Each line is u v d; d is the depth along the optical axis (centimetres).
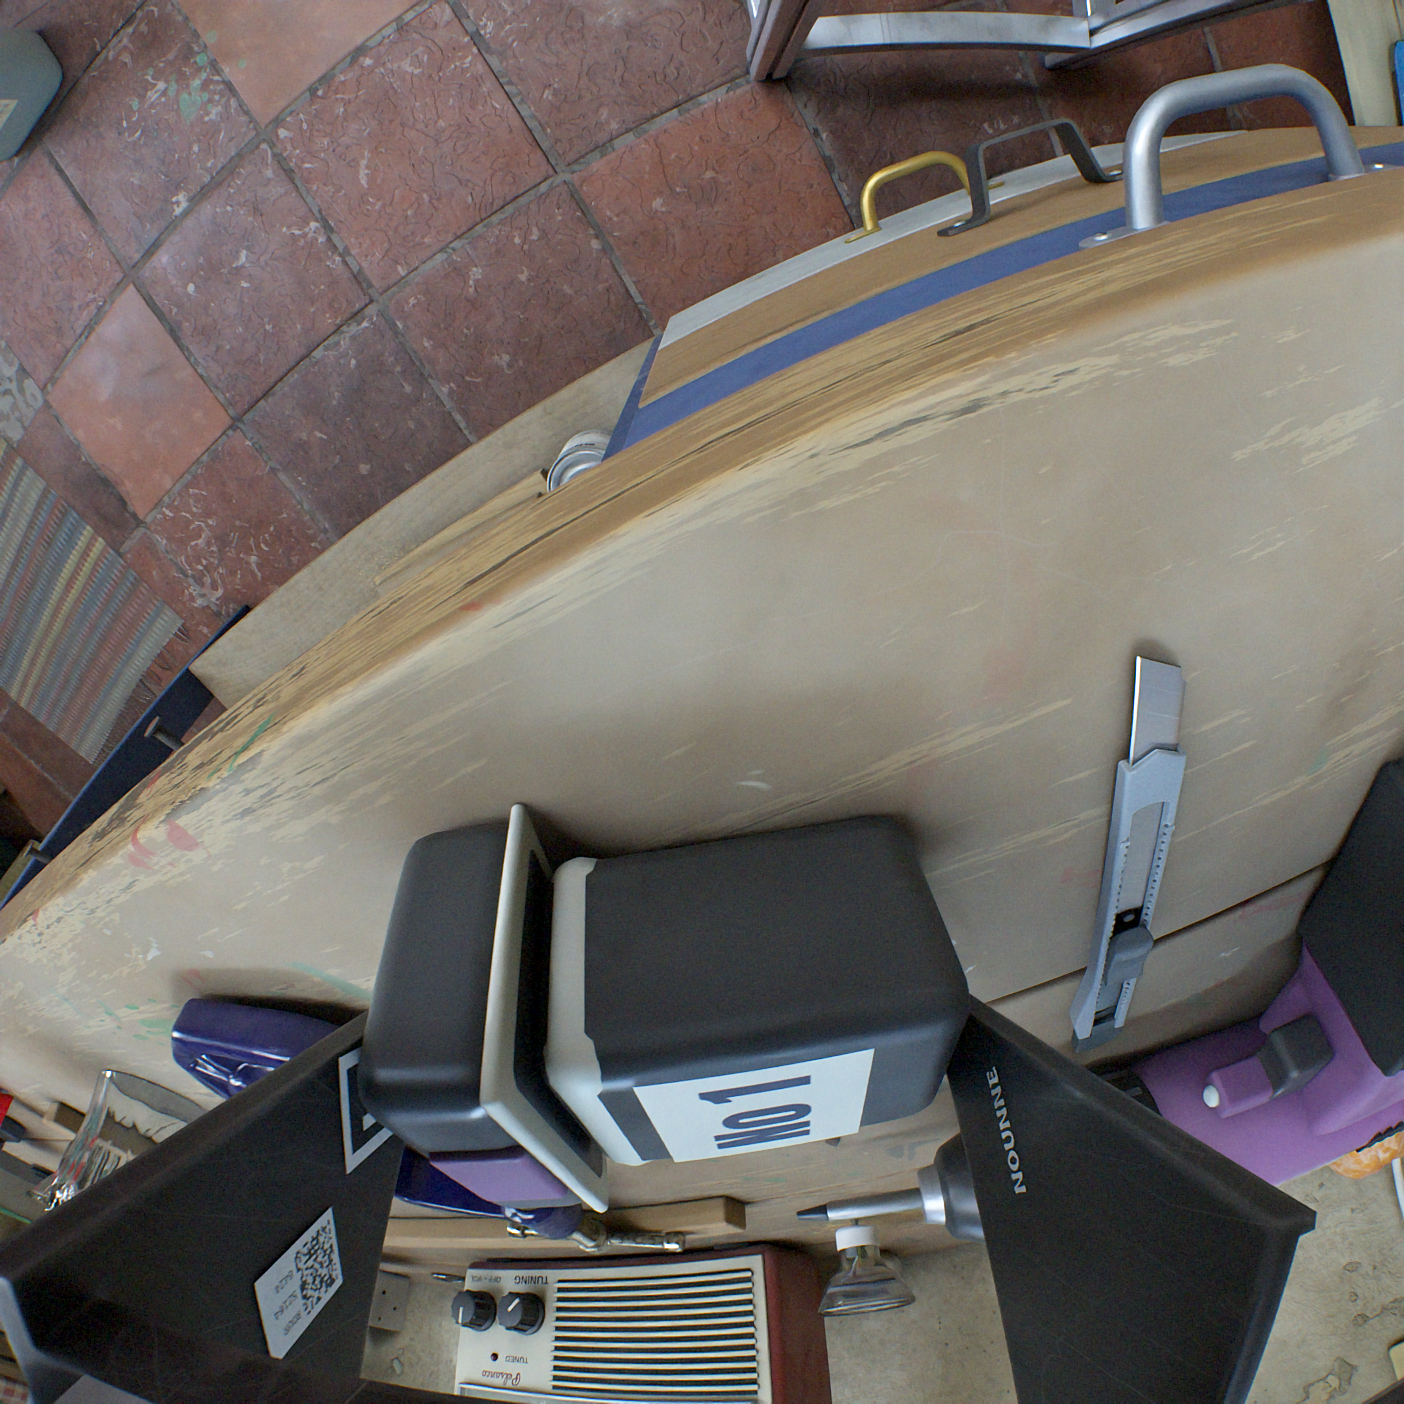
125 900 12.3
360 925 12.7
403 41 52.4
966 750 10.2
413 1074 7.0
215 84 50.6
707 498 7.6
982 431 7.1
